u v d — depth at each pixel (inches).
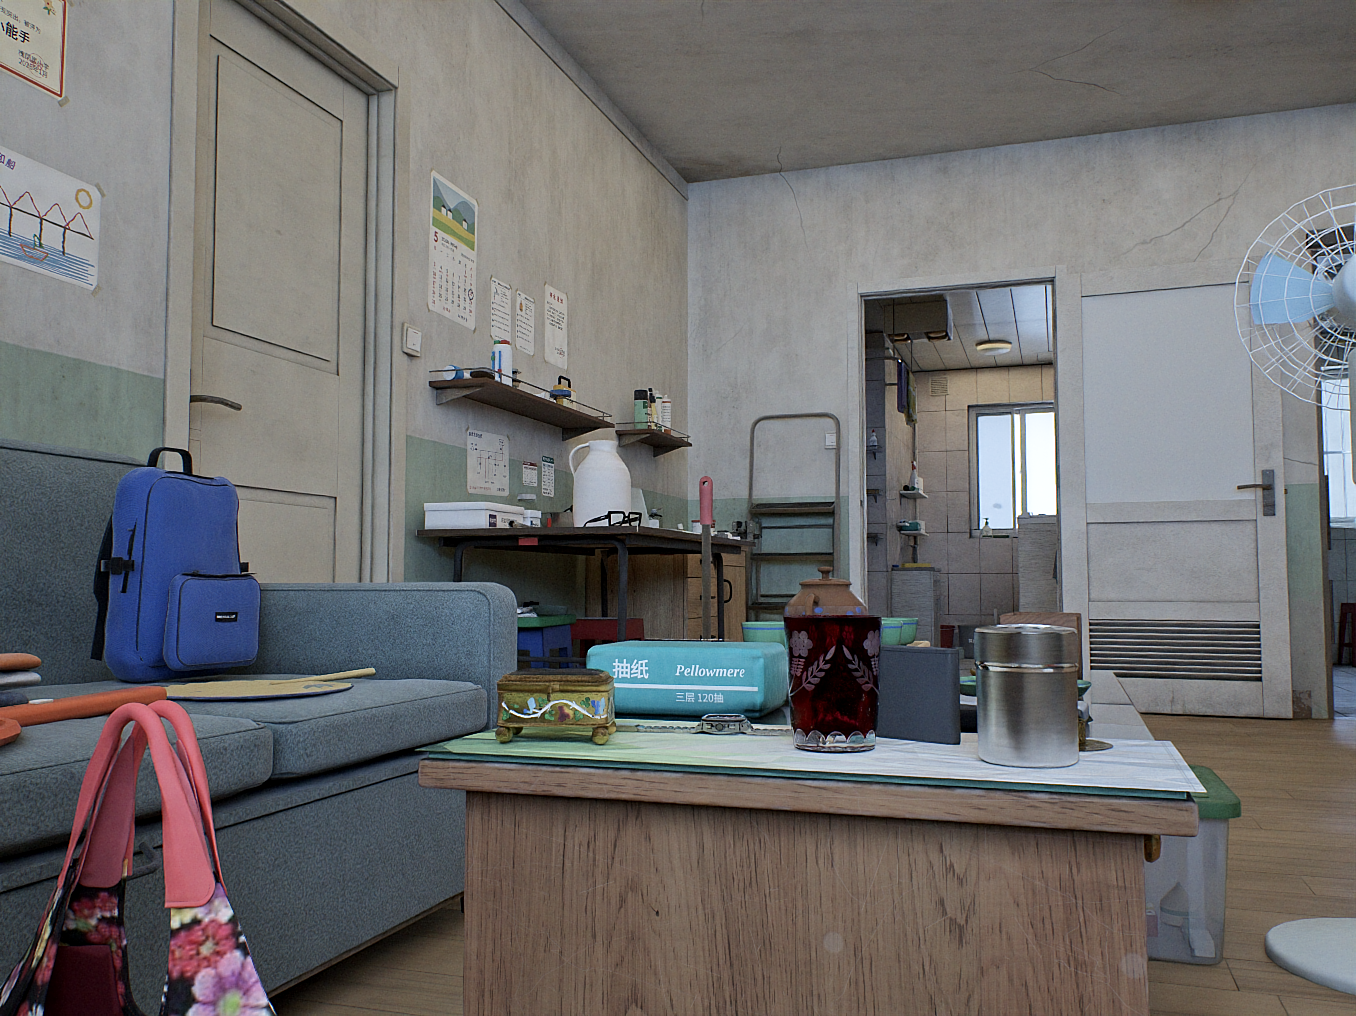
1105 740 35.94
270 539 114.51
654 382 215.90
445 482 141.19
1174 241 207.49
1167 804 27.53
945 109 201.68
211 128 108.14
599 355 190.00
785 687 45.57
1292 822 109.94
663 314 221.74
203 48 107.02
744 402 231.43
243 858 54.31
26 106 84.83
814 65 184.55
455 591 79.55
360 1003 62.25
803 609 64.23
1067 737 30.50
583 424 170.57
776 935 31.10
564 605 174.40
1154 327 204.65
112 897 35.79
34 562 74.59
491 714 78.11
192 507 74.23
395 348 130.32
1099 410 207.19
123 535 71.55
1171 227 207.80
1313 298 75.58
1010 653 30.61
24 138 84.59
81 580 78.19
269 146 115.76
